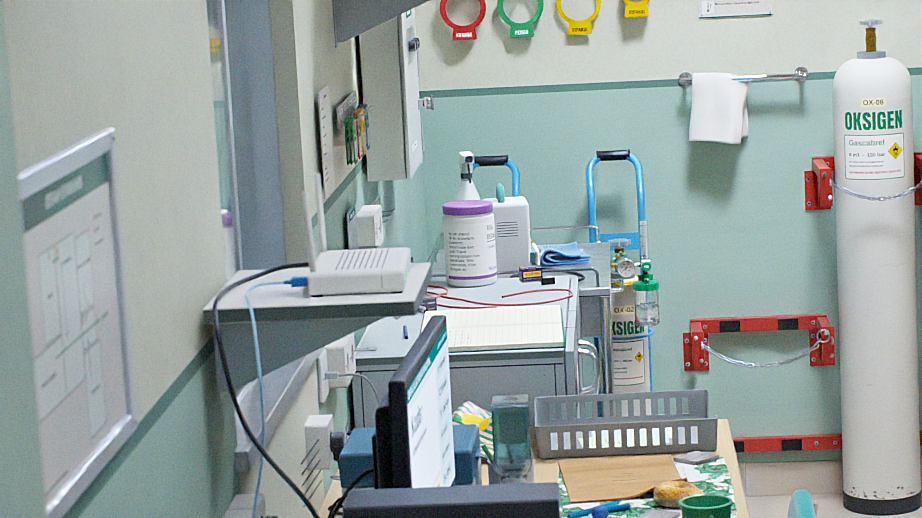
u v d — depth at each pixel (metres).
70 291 2.374
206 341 3.166
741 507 4.037
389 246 5.739
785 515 6.708
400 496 3.181
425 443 3.482
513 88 6.779
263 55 4.167
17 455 1.606
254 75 4.173
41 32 2.321
